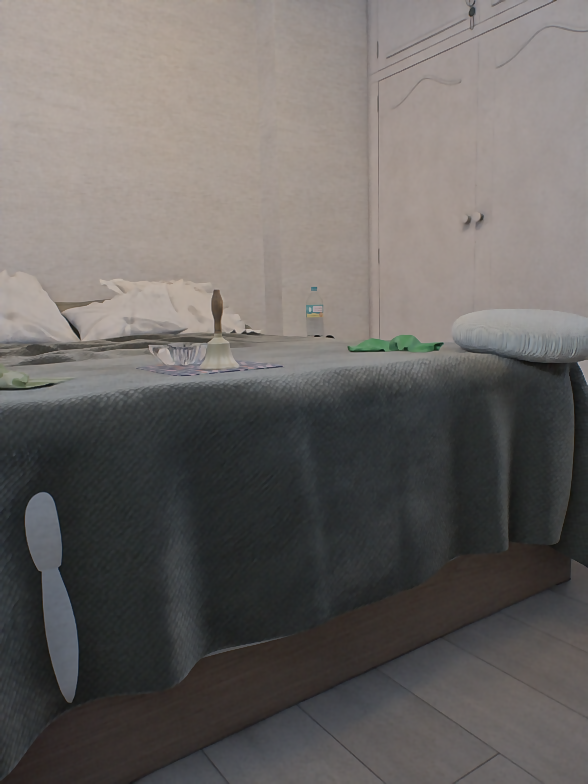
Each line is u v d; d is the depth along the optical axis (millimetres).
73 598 900
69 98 2656
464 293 2940
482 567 1432
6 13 2498
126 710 967
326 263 3298
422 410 1247
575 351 1375
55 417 868
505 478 1390
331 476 1112
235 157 3117
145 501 911
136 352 1756
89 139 2716
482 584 1438
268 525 1043
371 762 1016
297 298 3215
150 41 2825
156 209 2913
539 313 1535
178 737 1024
